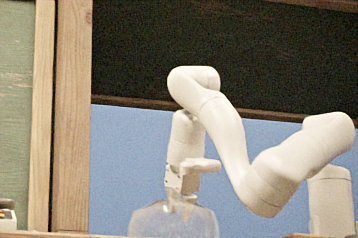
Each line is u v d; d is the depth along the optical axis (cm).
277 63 322.5
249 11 295.9
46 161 203.2
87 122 202.0
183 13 293.7
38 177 201.4
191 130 178.2
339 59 323.8
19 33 213.3
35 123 205.3
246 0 291.0
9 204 164.6
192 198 181.6
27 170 203.1
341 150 186.2
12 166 202.4
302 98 343.6
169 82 177.2
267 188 153.4
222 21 299.1
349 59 324.4
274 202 154.5
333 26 306.9
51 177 204.3
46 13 215.0
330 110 352.8
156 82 325.8
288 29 306.1
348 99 347.2
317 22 304.2
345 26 307.5
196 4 290.4
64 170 196.7
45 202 200.1
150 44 306.3
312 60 322.9
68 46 206.6
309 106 348.9
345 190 187.6
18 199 200.4
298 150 163.7
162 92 331.6
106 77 320.3
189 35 304.0
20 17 214.7
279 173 152.1
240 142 165.7
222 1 290.3
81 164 198.4
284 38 310.2
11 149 203.5
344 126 189.2
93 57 309.6
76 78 204.6
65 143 198.8
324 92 341.4
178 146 179.5
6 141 203.8
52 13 215.5
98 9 288.2
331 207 185.7
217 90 178.4
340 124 188.0
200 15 295.4
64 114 200.9
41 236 146.8
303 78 332.1
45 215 199.1
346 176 189.1
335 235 183.7
